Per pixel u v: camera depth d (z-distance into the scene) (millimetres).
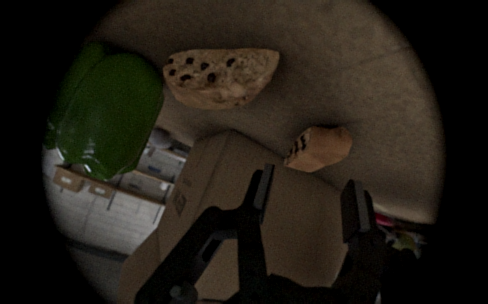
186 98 106
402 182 171
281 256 256
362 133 120
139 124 132
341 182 271
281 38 74
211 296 207
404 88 70
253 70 81
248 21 72
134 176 2655
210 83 87
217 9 70
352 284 63
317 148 114
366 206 100
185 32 90
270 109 140
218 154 219
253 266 71
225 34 83
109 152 113
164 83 166
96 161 108
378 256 74
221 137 240
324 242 302
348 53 68
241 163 224
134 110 124
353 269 72
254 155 233
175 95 117
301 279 278
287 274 263
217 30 82
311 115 125
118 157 121
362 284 62
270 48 82
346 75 79
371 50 61
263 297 62
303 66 85
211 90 86
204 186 212
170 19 84
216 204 210
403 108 81
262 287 65
